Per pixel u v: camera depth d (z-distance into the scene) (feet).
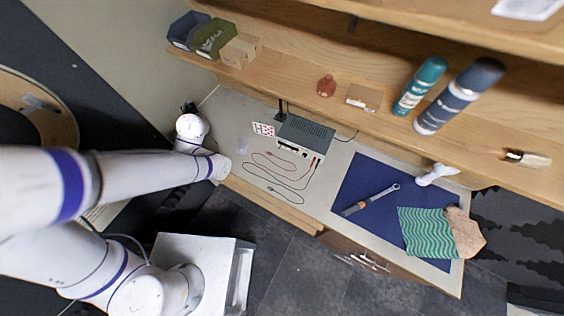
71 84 1.973
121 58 2.252
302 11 1.979
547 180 1.606
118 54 2.211
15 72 1.639
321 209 2.689
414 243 2.449
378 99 1.915
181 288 2.216
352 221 2.602
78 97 2.064
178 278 2.268
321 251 4.879
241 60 2.238
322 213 2.664
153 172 1.448
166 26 2.538
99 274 1.765
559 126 1.686
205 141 3.268
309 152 2.843
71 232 1.469
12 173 0.779
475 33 0.980
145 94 2.676
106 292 1.886
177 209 4.360
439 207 2.664
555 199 1.532
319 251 4.880
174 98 3.115
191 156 1.962
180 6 2.587
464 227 2.449
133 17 2.187
